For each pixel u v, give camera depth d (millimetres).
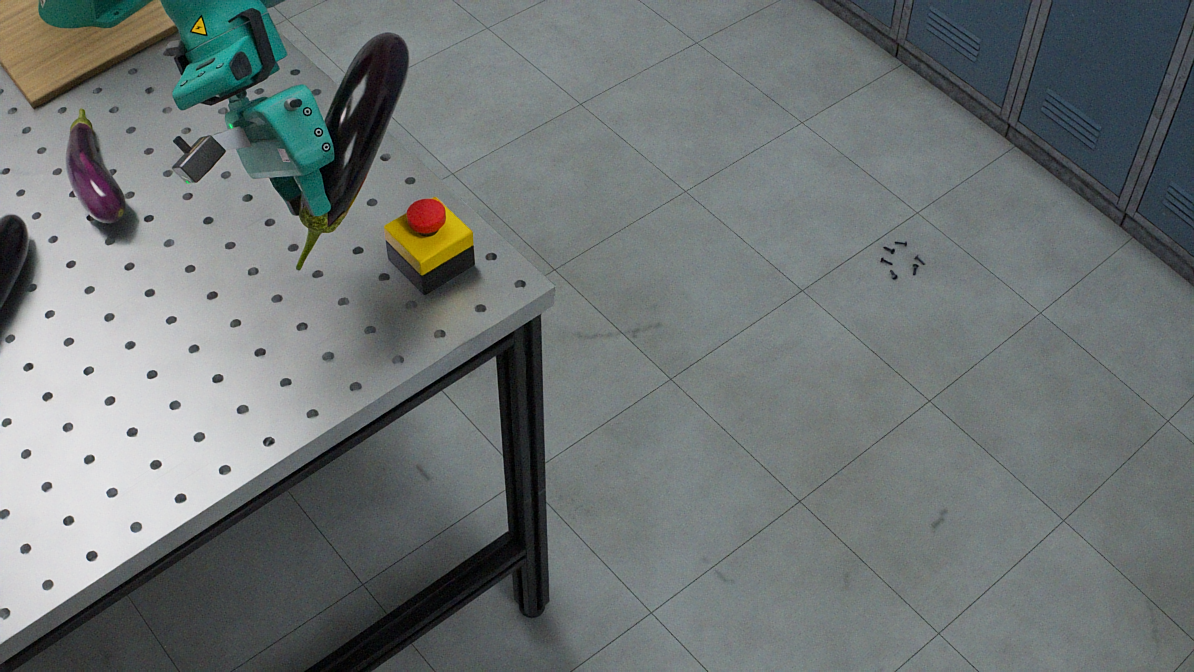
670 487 2211
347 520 2160
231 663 2005
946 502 2202
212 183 1581
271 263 1508
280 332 1451
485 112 2718
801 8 2941
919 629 2065
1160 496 2213
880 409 2309
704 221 2554
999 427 2292
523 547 1891
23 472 1337
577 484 2210
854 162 2658
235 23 1230
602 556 2133
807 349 2382
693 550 2143
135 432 1382
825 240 2534
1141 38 2279
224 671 1996
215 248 1520
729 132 2698
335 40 2848
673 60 2823
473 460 2233
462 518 2168
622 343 2381
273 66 1256
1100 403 2326
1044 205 2607
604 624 2064
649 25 2890
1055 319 2436
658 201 2582
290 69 1702
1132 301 2467
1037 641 2053
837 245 2527
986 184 2635
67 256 1511
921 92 2789
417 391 1446
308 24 2880
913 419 2298
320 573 2102
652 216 2558
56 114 1654
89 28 1736
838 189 2613
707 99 2754
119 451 1356
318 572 2103
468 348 1458
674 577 2114
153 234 1532
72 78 1675
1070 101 2503
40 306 1467
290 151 1216
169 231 1535
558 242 2515
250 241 1527
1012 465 2246
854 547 2150
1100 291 2479
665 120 2714
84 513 1311
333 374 1420
